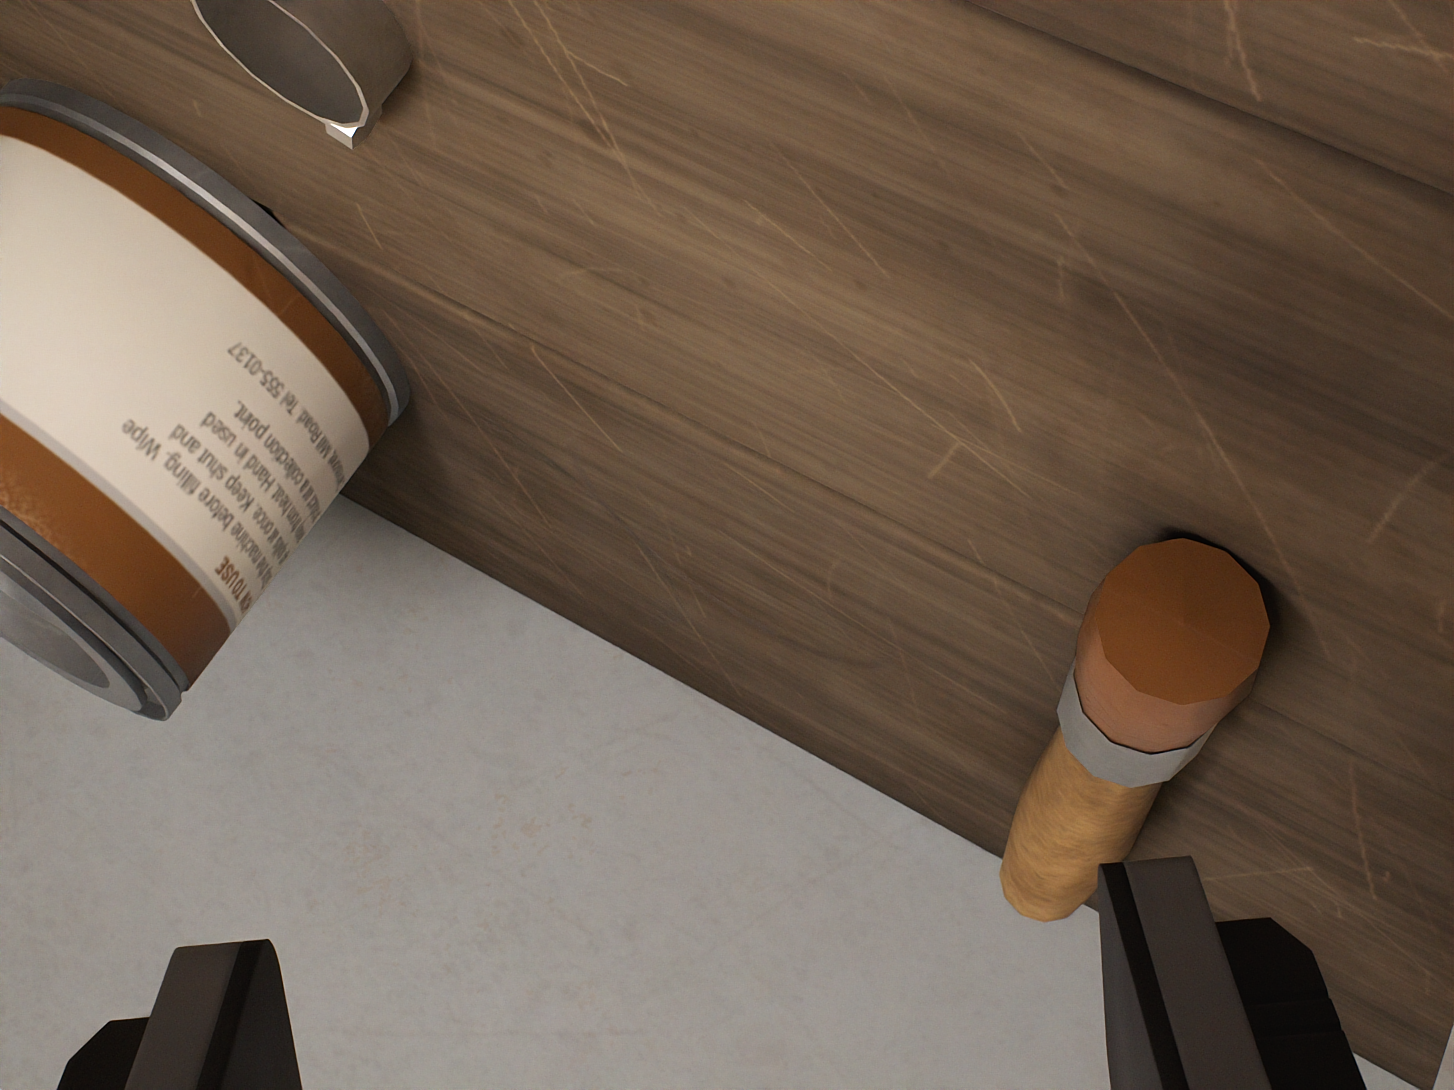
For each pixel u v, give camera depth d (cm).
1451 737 38.6
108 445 49.5
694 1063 57.9
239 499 51.4
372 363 53.1
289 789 63.1
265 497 51.9
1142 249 32.1
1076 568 41.7
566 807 61.4
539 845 61.1
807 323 39.9
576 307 45.2
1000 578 44.3
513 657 63.4
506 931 60.2
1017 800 53.7
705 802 60.7
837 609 50.4
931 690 51.1
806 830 59.9
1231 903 51.1
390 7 39.4
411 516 63.6
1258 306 31.6
